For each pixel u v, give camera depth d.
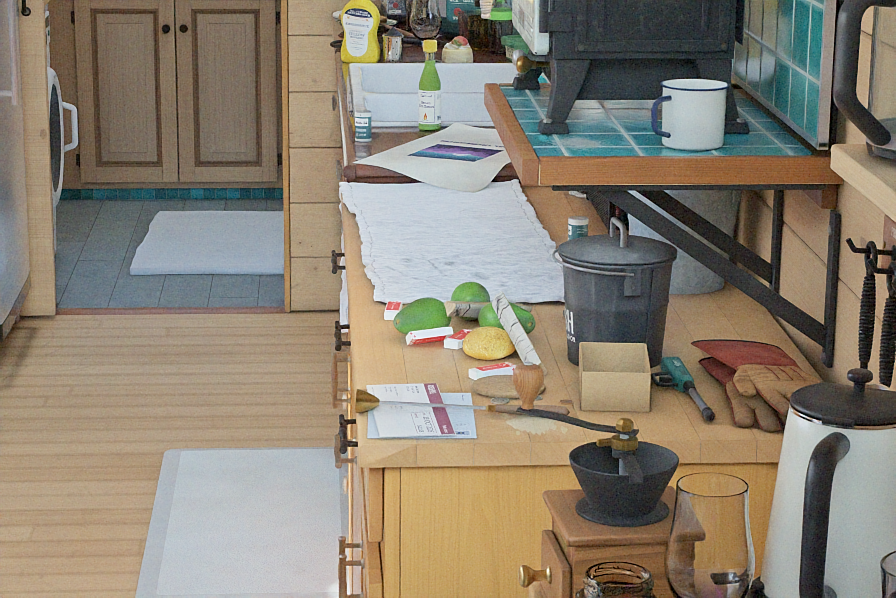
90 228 7.581
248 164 8.014
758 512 2.659
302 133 6.384
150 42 7.881
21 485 5.009
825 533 1.873
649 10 2.917
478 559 2.652
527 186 4.103
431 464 2.603
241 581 4.426
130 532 4.720
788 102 2.943
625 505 1.969
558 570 1.972
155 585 4.403
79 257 7.163
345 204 3.909
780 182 2.779
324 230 6.464
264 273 6.955
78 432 5.390
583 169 2.758
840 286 2.810
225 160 8.012
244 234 7.457
